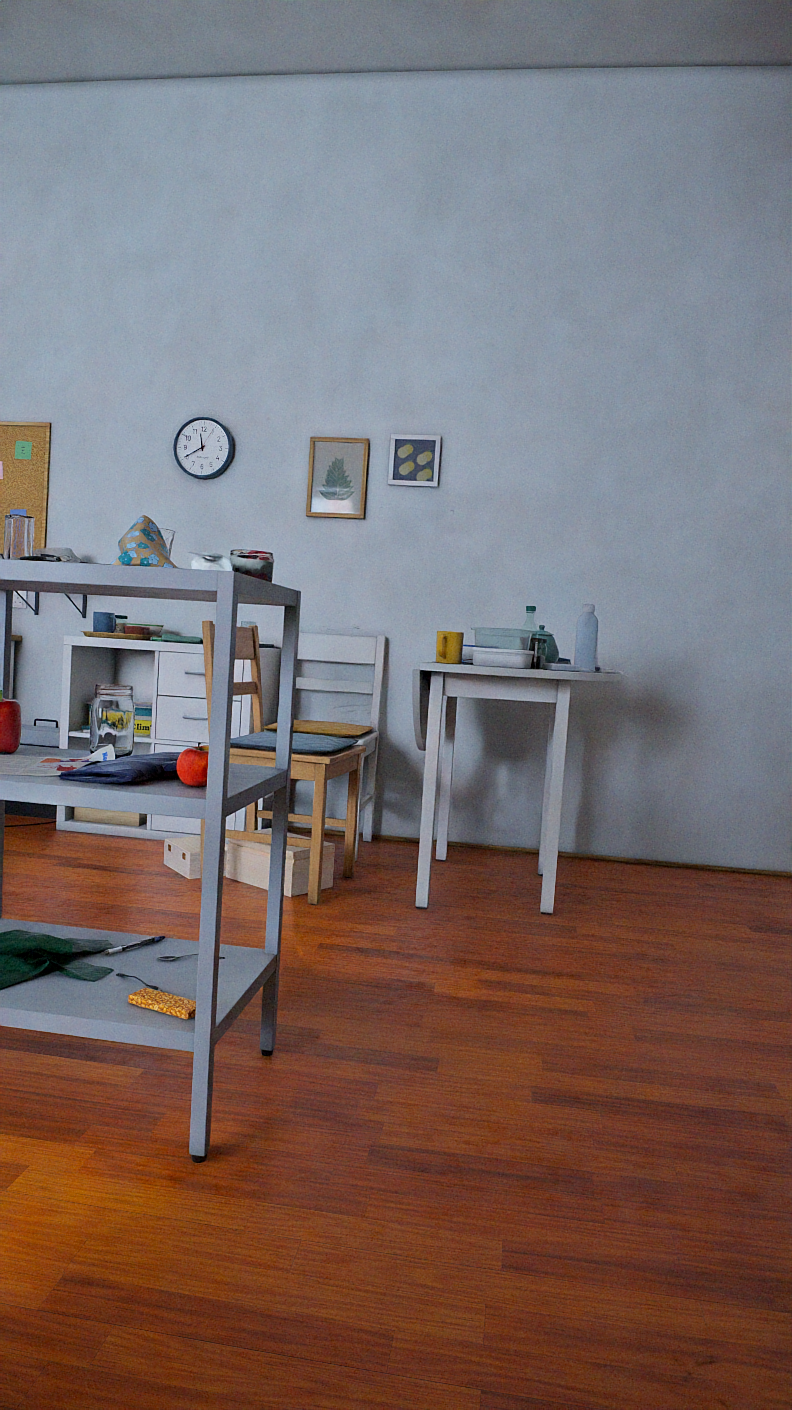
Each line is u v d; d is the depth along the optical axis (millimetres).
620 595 3568
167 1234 1184
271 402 3724
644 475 3530
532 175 3527
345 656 3684
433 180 3582
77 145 3782
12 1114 1451
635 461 3532
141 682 3854
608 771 3612
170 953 1672
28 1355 966
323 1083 1628
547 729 3637
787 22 3141
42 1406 902
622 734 3596
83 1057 1664
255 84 3661
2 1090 1524
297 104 3642
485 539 3631
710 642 3529
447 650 2691
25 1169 1305
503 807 3679
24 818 3694
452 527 3647
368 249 3633
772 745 3517
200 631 3821
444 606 3669
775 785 3523
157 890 2787
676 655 3550
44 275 3834
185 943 1732
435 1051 1789
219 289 3729
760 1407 958
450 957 2350
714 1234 1256
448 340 3608
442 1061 1747
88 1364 960
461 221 3575
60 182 3801
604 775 3615
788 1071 1793
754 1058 1845
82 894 2691
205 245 3727
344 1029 1865
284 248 3681
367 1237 1206
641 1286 1141
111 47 3527
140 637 3479
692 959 2455
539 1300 1105
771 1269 1187
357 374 3667
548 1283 1137
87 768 1414
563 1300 1108
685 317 3475
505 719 3659
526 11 3185
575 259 3521
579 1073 1732
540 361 3562
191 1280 1101
